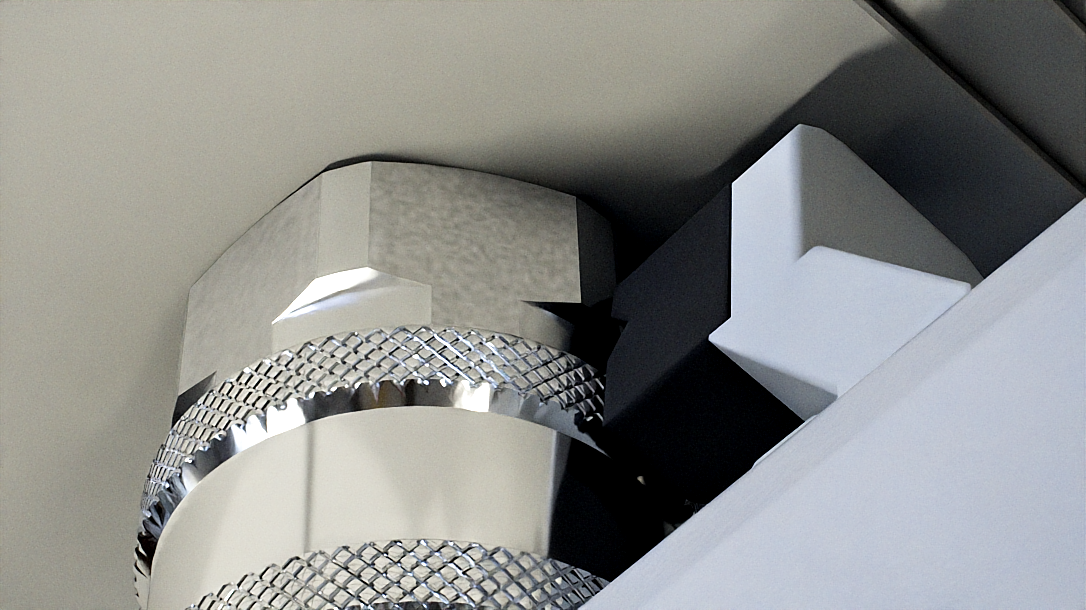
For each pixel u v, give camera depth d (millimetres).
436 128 150
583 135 150
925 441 87
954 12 147
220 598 128
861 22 145
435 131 150
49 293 157
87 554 173
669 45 146
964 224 156
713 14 145
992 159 152
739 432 135
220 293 152
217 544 133
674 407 134
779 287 128
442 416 134
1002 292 90
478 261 146
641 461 139
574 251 149
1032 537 78
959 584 80
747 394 134
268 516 132
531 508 131
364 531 129
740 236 137
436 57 146
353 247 145
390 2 144
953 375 88
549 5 144
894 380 92
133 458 167
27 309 158
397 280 143
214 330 150
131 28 144
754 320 128
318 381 136
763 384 132
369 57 146
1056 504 78
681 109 149
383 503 130
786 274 129
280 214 152
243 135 150
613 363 140
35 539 172
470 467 132
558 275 147
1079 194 155
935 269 143
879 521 86
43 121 149
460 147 151
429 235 146
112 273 156
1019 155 152
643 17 145
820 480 91
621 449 138
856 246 136
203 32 145
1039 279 88
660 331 137
